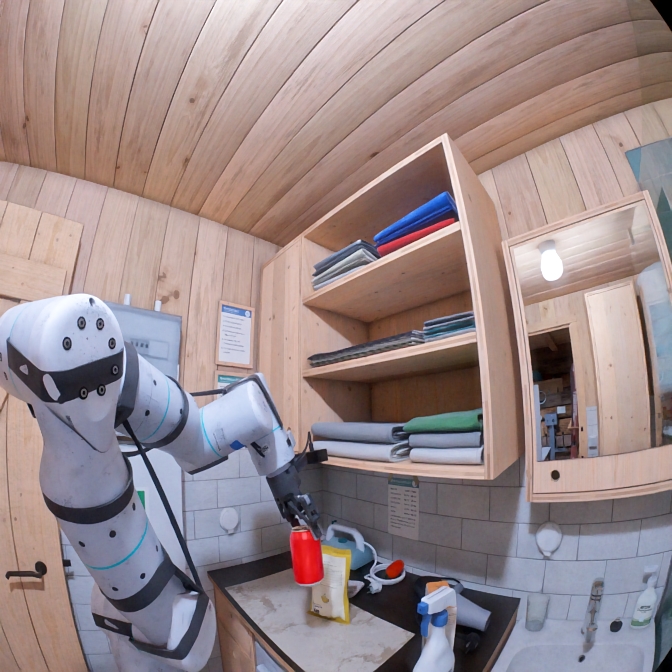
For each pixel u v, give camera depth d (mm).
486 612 568
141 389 347
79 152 729
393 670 489
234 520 1060
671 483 308
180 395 444
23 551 461
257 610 749
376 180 845
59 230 696
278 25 512
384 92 693
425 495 988
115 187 940
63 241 707
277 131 824
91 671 524
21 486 515
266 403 610
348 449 811
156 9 408
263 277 1339
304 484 1346
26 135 561
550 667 409
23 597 403
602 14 269
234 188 1058
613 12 237
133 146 782
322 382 1076
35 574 442
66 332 183
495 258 740
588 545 528
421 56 577
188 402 460
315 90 693
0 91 355
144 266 1011
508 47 493
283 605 788
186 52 537
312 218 1269
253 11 472
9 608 341
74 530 199
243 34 523
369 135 843
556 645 429
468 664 451
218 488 1070
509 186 864
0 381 199
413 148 883
